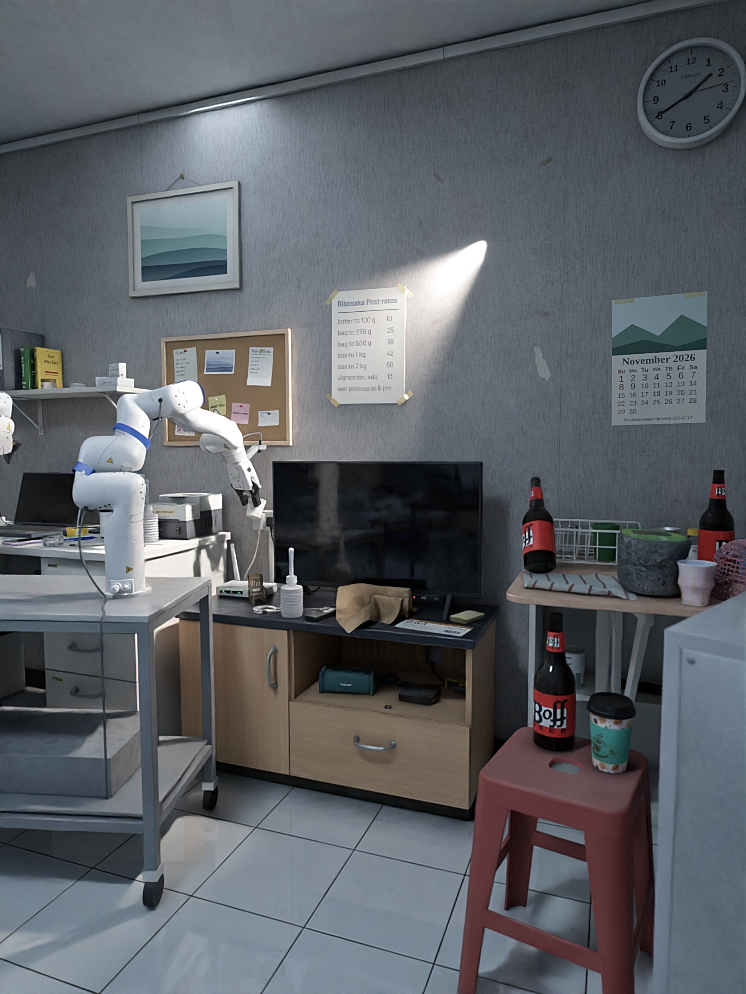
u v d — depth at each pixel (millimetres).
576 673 1910
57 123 2587
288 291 2352
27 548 2102
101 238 2620
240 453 2238
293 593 1990
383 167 2196
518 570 2142
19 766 1601
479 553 2002
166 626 2151
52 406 2775
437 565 2050
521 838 1491
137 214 2538
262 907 1520
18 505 2624
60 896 1559
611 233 1967
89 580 1855
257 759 2043
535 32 1981
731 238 1860
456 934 1434
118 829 1513
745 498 1898
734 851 732
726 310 1878
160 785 1647
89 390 2436
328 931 1444
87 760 1585
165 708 2157
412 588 2085
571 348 2032
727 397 1894
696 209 1885
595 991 1283
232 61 2175
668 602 1436
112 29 2007
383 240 2215
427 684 2072
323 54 2137
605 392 2008
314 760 1972
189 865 1674
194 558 2286
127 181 2556
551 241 2028
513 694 2180
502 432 2126
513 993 1279
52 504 2570
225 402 2464
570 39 1966
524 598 1497
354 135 2222
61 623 1483
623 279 1966
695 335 1910
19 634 2857
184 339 2501
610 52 1931
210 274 2446
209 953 1382
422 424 2217
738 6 1811
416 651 2246
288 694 1989
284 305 2362
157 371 2575
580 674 1914
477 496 1989
